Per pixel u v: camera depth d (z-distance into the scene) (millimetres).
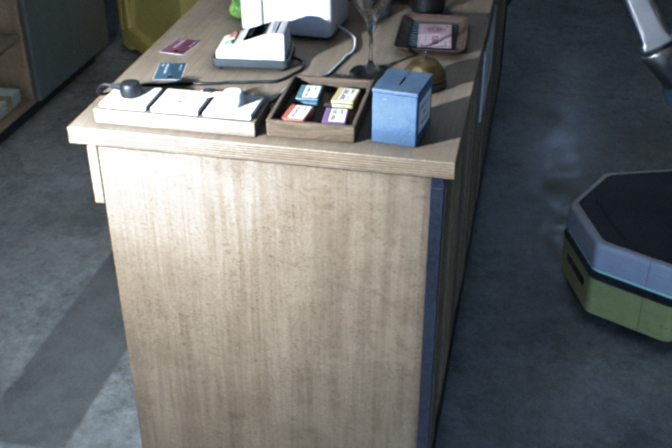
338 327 1772
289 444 1956
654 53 1937
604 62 4256
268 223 1685
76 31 3943
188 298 1811
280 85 1793
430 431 1995
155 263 1784
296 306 1767
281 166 1619
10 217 3142
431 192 1567
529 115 3790
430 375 1766
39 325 2648
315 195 1634
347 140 1585
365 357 1796
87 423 2317
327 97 1728
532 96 3946
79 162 3469
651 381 2437
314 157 1573
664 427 2295
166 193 1697
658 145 3562
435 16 2069
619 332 2609
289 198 1649
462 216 2381
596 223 2597
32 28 3596
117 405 2370
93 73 4177
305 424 1917
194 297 1807
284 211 1664
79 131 1642
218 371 1892
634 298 2513
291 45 1911
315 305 1757
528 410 2348
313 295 1746
